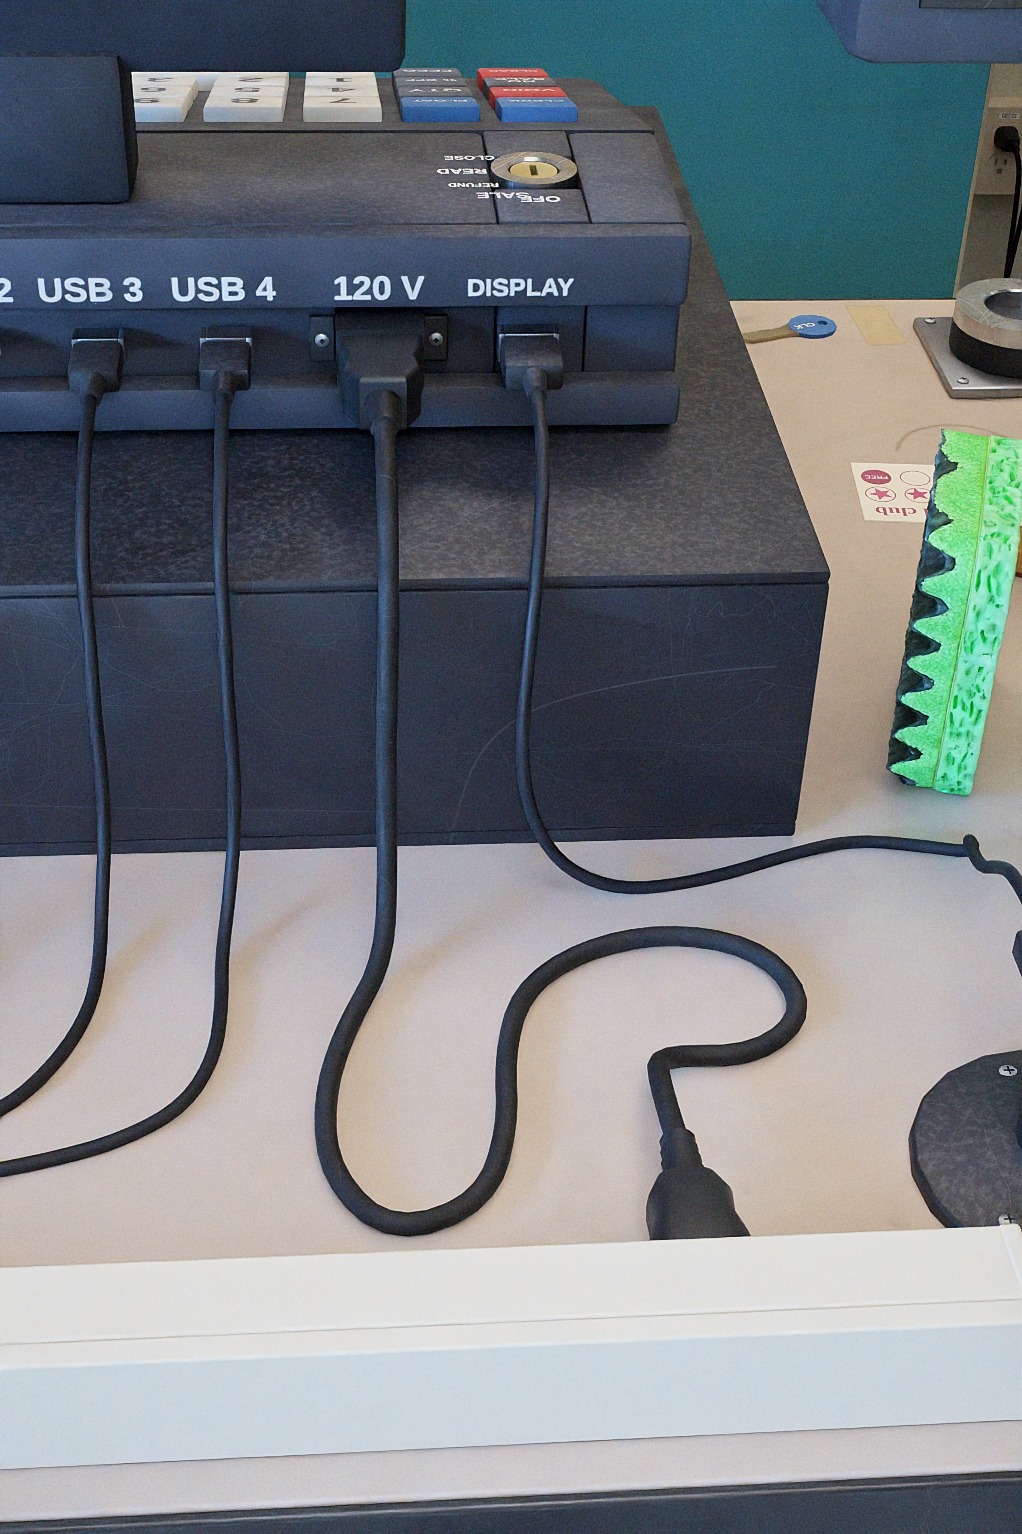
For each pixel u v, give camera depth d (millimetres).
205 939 675
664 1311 511
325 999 654
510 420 720
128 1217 582
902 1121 619
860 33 381
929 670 703
